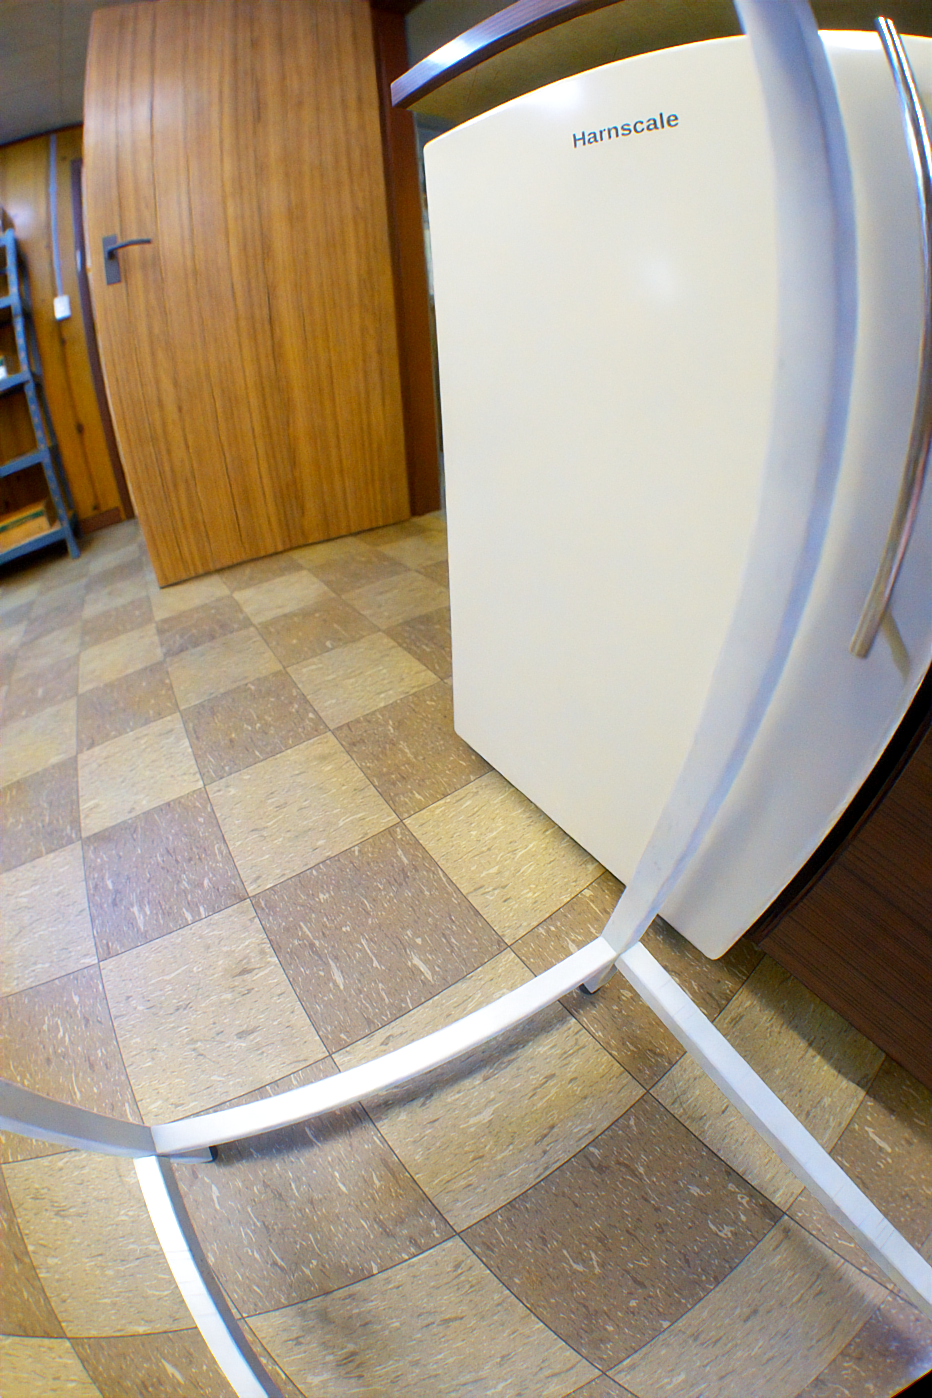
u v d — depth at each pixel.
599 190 0.211
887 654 0.195
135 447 1.131
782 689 0.269
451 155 0.279
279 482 1.389
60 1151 0.251
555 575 0.426
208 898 0.553
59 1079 0.324
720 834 0.351
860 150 0.071
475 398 0.416
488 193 0.279
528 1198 0.259
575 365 0.310
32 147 0.865
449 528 0.539
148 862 0.596
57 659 1.088
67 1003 0.408
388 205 1.071
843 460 0.183
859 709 0.220
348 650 1.012
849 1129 0.212
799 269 0.096
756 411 0.216
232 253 0.957
